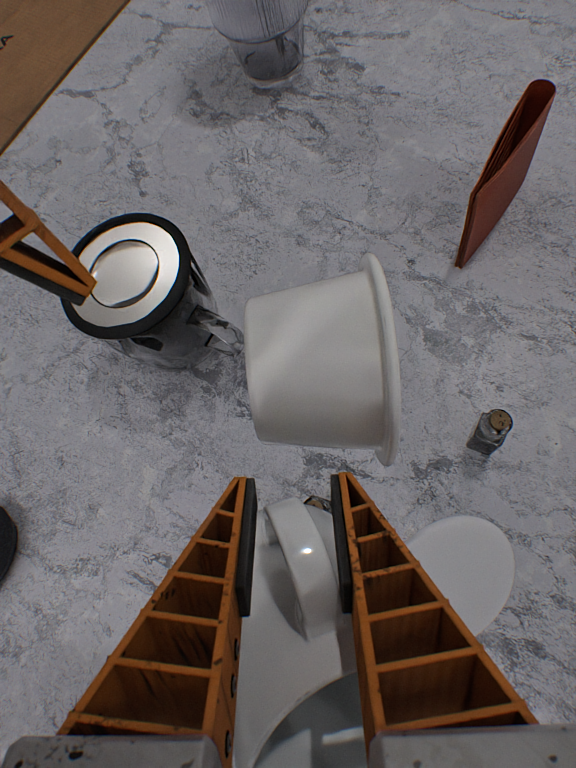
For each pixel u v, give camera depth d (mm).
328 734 143
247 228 470
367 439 127
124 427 432
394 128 473
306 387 119
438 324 408
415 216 441
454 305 410
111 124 545
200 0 580
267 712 100
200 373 434
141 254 342
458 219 432
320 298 124
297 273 446
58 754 66
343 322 119
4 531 401
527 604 337
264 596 129
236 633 96
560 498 353
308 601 101
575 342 383
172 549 393
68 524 415
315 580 101
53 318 481
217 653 81
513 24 485
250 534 110
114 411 439
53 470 433
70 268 78
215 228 477
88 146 541
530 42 475
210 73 540
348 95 496
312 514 164
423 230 435
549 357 383
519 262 410
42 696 377
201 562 109
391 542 104
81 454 432
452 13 503
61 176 535
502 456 368
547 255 408
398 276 427
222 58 544
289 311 124
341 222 453
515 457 366
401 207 446
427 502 369
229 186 489
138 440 426
